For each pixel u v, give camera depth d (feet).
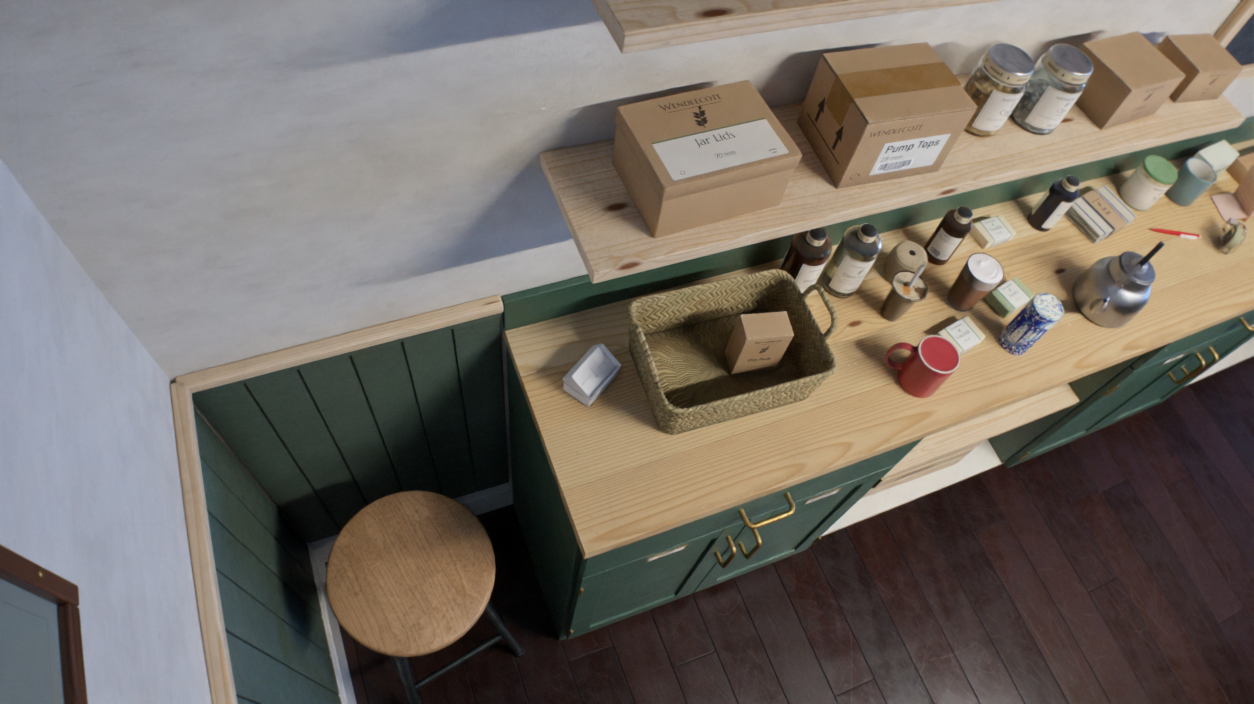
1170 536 7.727
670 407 4.070
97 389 2.934
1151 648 7.089
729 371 4.643
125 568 2.728
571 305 4.677
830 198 3.596
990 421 6.230
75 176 2.726
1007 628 7.076
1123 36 4.111
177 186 2.951
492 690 6.384
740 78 3.624
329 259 3.639
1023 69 3.626
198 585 3.413
